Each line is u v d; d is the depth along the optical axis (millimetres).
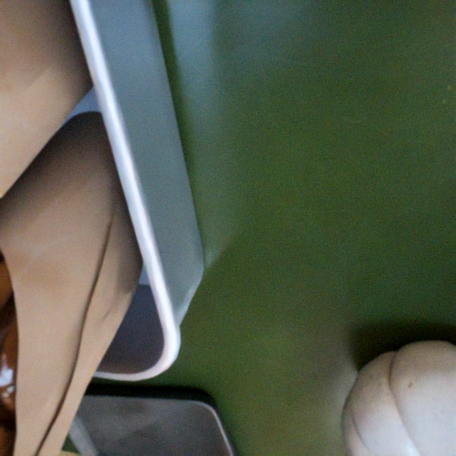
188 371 331
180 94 226
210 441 362
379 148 212
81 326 188
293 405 318
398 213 225
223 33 205
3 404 170
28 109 157
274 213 245
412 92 196
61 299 177
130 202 181
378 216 229
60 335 177
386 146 211
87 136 223
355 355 279
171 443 378
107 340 203
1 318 174
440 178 211
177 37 212
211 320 298
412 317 254
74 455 1463
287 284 266
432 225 223
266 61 206
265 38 202
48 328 170
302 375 300
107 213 207
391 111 202
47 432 172
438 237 226
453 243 225
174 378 339
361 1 184
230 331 298
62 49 171
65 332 179
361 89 201
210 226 261
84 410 390
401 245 233
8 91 146
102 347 200
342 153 218
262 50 204
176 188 226
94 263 196
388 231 232
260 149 229
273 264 262
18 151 162
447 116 197
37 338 165
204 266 277
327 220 238
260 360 304
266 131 223
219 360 315
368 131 209
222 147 234
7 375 168
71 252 185
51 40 167
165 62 220
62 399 176
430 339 258
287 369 301
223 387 329
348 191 227
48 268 175
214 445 363
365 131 210
